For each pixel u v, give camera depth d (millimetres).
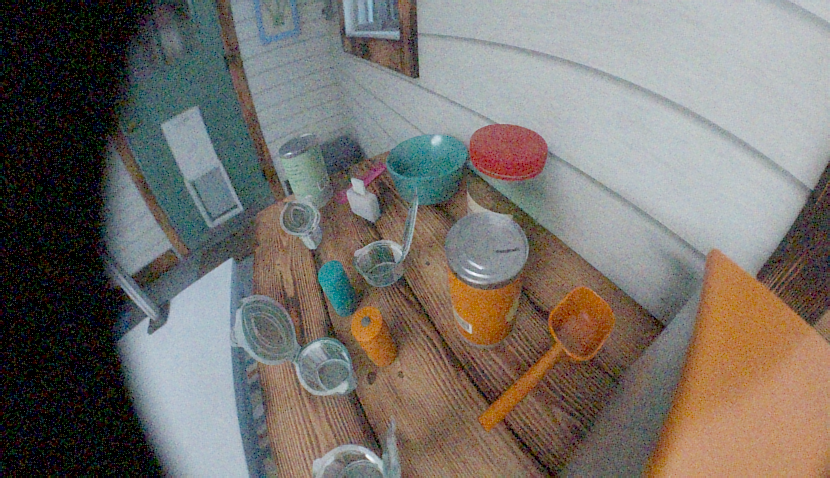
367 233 352
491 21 323
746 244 175
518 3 278
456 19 375
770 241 154
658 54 188
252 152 1238
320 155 361
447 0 372
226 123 1009
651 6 173
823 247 103
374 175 457
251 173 1282
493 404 177
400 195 413
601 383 229
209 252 1061
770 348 70
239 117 1073
